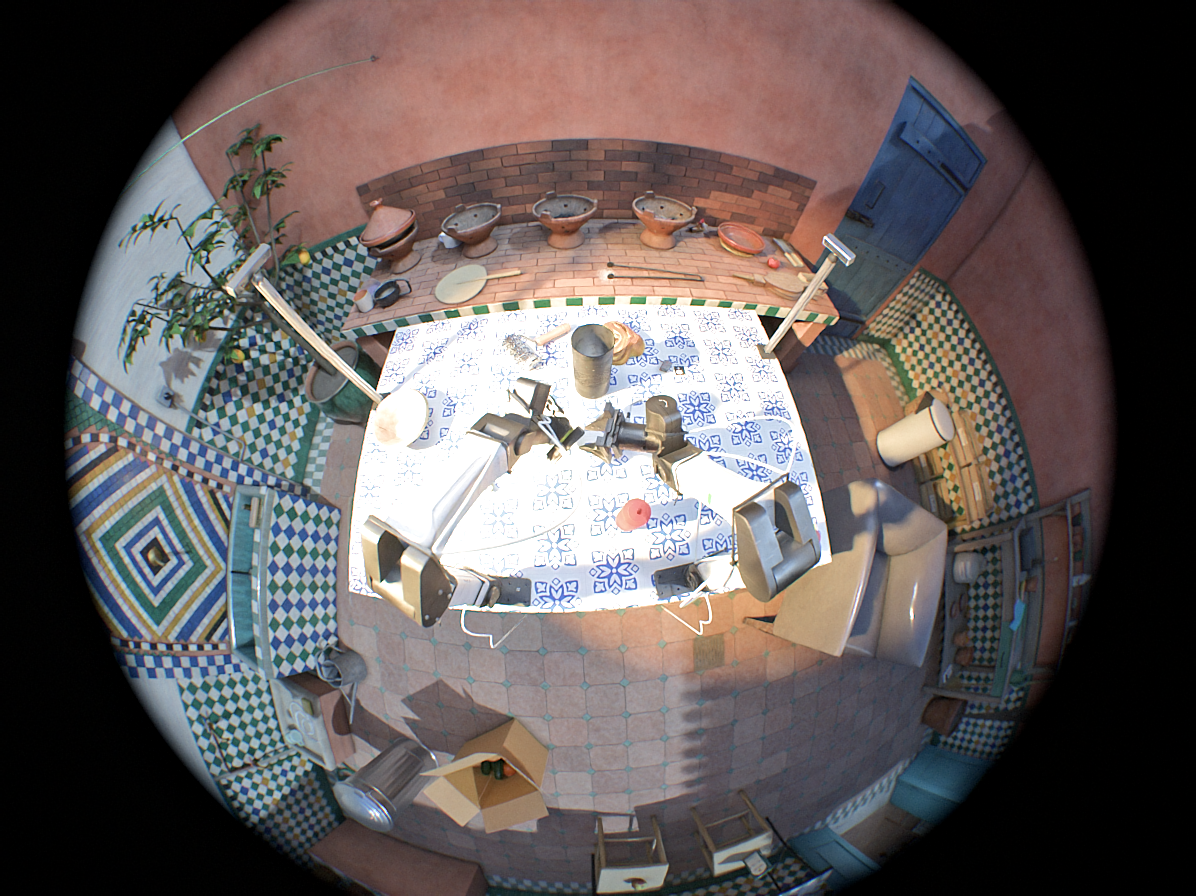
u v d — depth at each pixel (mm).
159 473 364
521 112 722
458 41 370
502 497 704
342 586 1251
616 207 1186
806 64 356
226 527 756
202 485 639
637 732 1009
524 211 1175
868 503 789
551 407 583
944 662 710
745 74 502
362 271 1295
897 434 1420
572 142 870
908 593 702
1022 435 595
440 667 1127
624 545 662
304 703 658
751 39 339
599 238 1166
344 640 1114
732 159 896
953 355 1236
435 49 374
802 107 560
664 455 534
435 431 772
